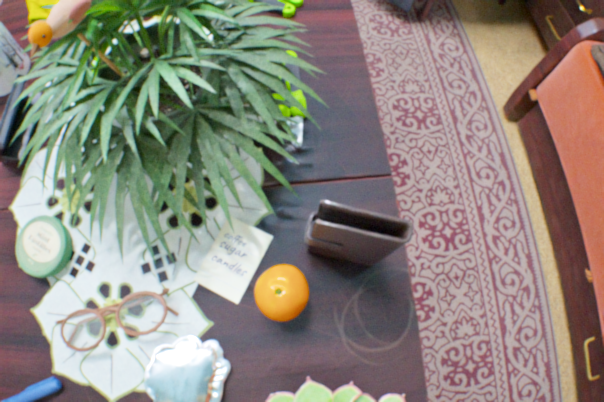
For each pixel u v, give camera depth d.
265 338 0.339
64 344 0.322
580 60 0.742
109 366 0.319
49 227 0.345
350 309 0.352
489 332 0.903
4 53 0.379
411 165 1.062
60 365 0.314
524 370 0.866
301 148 0.409
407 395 0.324
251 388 0.322
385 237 0.258
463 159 1.078
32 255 0.333
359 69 0.450
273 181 0.394
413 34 1.243
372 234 0.258
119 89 0.262
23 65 0.422
